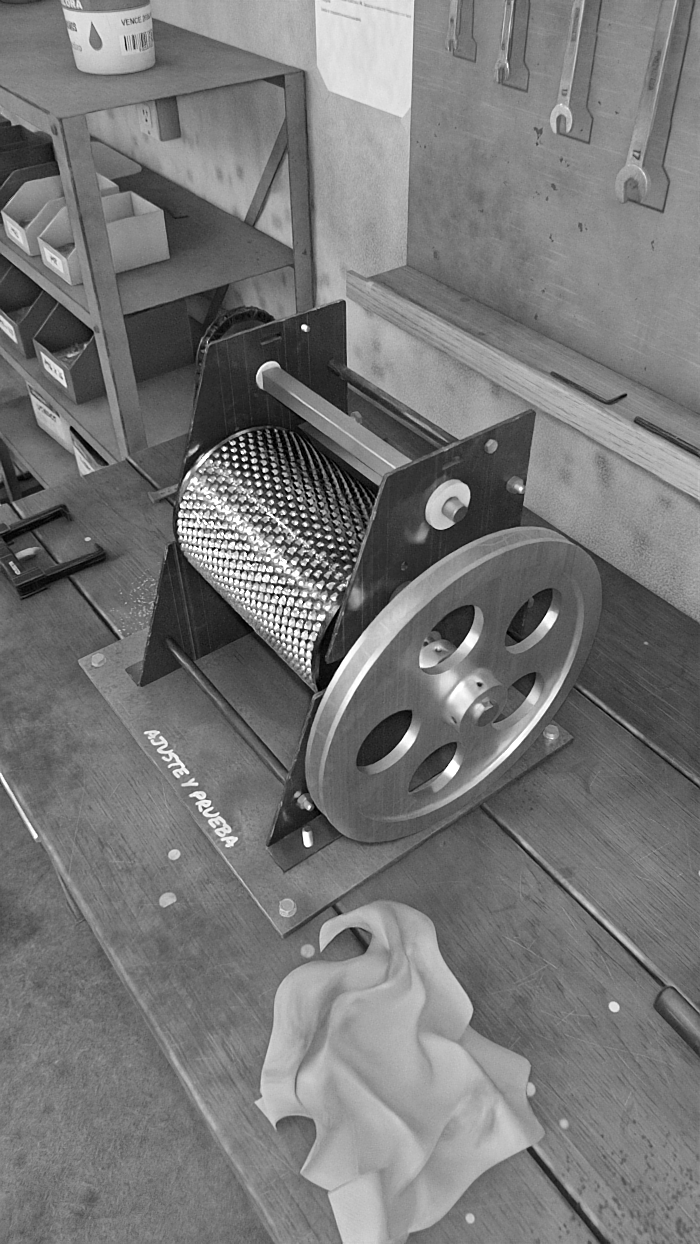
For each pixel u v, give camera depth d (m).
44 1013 1.655
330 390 0.953
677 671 1.047
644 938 0.814
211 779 0.933
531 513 1.264
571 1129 0.702
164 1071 1.581
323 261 1.447
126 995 1.677
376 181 1.265
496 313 1.132
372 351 1.442
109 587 1.159
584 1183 0.676
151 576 1.174
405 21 1.099
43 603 1.139
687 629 1.096
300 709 1.000
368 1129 0.689
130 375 1.367
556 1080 0.728
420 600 0.655
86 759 0.963
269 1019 0.765
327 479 0.848
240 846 0.876
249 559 0.822
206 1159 1.482
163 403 1.638
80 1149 1.494
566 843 0.885
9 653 1.076
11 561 1.160
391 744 0.904
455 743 0.959
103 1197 1.444
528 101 0.968
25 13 1.560
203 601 1.009
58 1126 1.519
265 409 0.914
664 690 1.026
